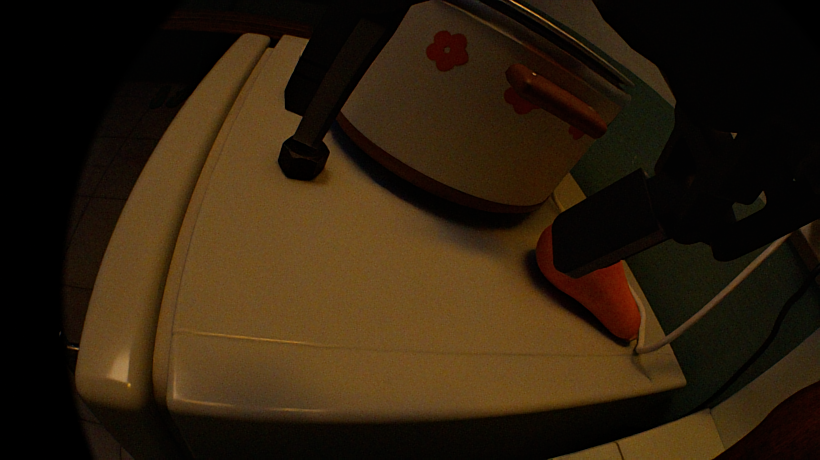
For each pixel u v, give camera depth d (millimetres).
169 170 180
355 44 53
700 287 397
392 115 244
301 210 224
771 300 319
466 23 193
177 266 167
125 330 119
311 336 180
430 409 193
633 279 429
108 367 104
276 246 198
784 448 159
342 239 229
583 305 314
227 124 250
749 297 342
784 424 172
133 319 125
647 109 465
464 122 239
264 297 176
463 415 203
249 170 217
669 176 97
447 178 271
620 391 288
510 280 296
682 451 286
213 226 178
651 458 259
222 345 148
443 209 306
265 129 249
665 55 51
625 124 498
